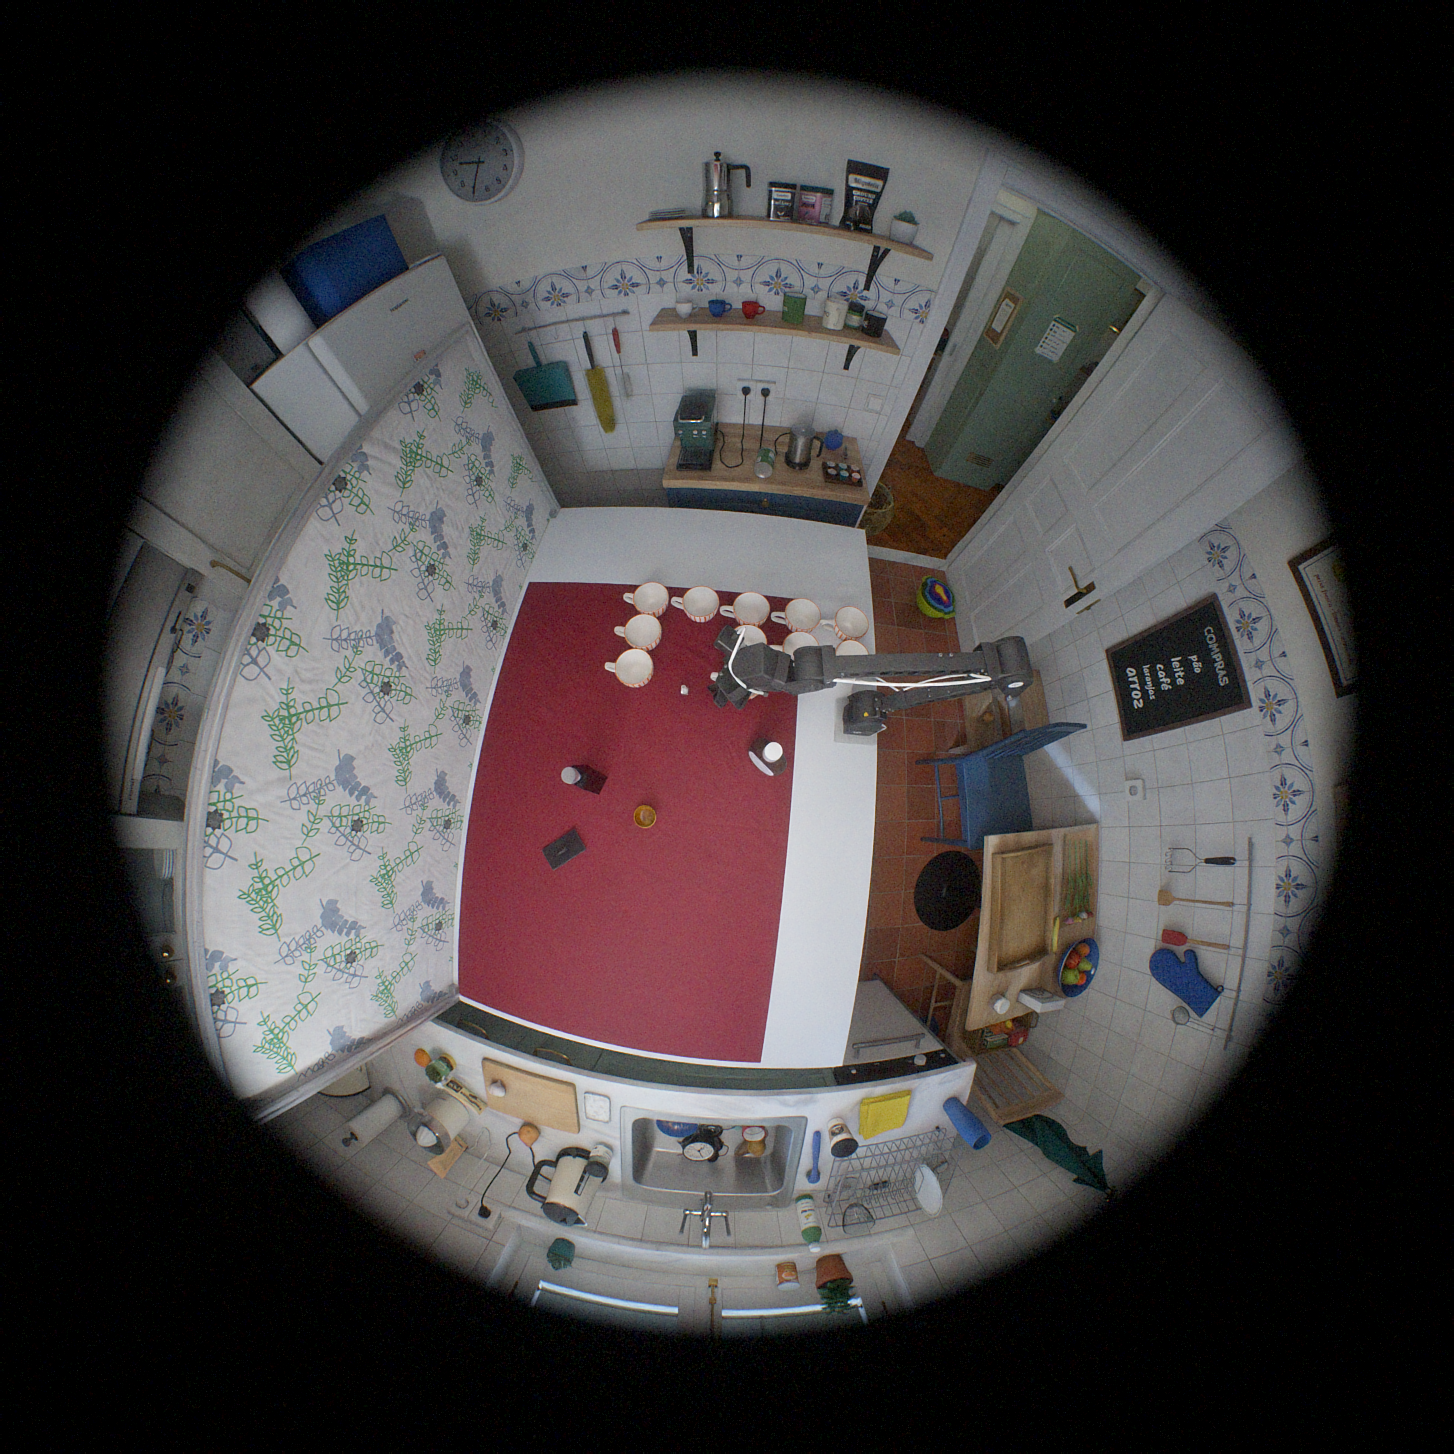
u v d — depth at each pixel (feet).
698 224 1.612
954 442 7.184
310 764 1.403
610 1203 1.631
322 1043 0.955
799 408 4.205
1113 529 2.880
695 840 3.106
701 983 2.726
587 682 3.501
